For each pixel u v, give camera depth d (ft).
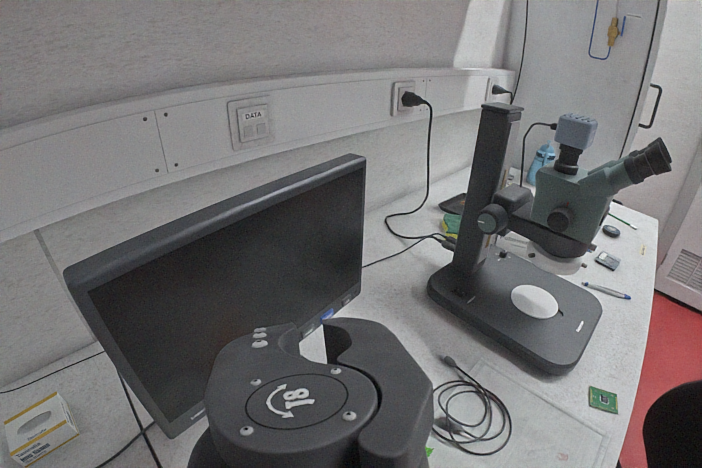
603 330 1.843
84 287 0.577
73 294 0.565
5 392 1.276
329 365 0.329
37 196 1.104
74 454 1.140
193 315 0.823
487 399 1.472
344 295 1.417
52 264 1.422
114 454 1.182
